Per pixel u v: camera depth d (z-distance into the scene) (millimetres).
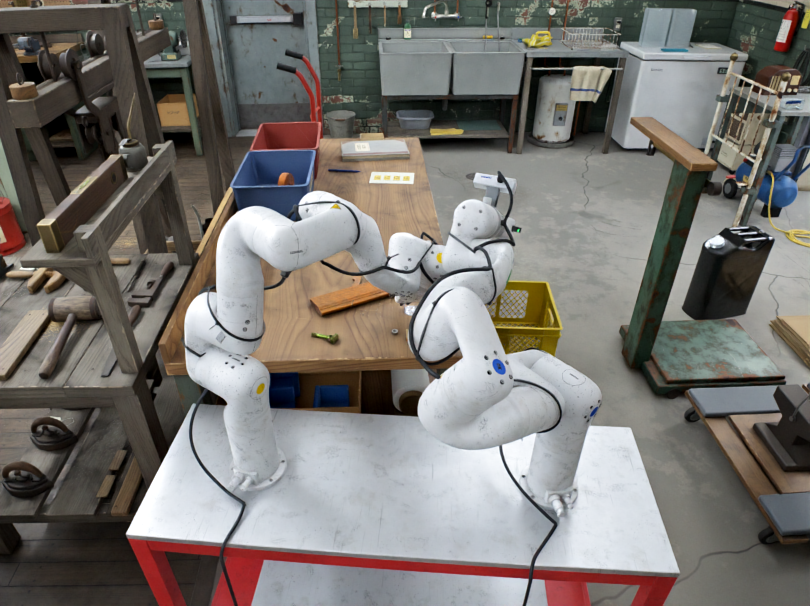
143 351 1558
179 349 1438
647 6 5039
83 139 2269
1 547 1866
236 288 1009
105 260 1312
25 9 1827
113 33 1867
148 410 1577
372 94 5395
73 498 1821
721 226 3933
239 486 1233
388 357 1412
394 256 1175
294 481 1251
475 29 5076
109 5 1858
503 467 1282
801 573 1826
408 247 1255
